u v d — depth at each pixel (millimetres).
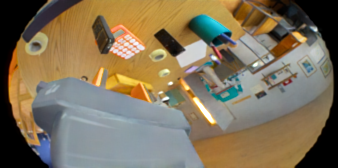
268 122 2495
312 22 545
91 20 173
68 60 234
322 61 1310
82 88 55
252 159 1405
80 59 256
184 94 4229
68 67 255
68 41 187
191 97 4206
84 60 267
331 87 970
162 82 761
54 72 237
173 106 4186
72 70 274
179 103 3977
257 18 1257
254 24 1422
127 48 292
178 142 70
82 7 134
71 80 54
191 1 226
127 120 60
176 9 239
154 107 86
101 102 57
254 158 1401
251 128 2786
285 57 2090
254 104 2785
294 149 886
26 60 139
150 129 66
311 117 1228
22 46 99
